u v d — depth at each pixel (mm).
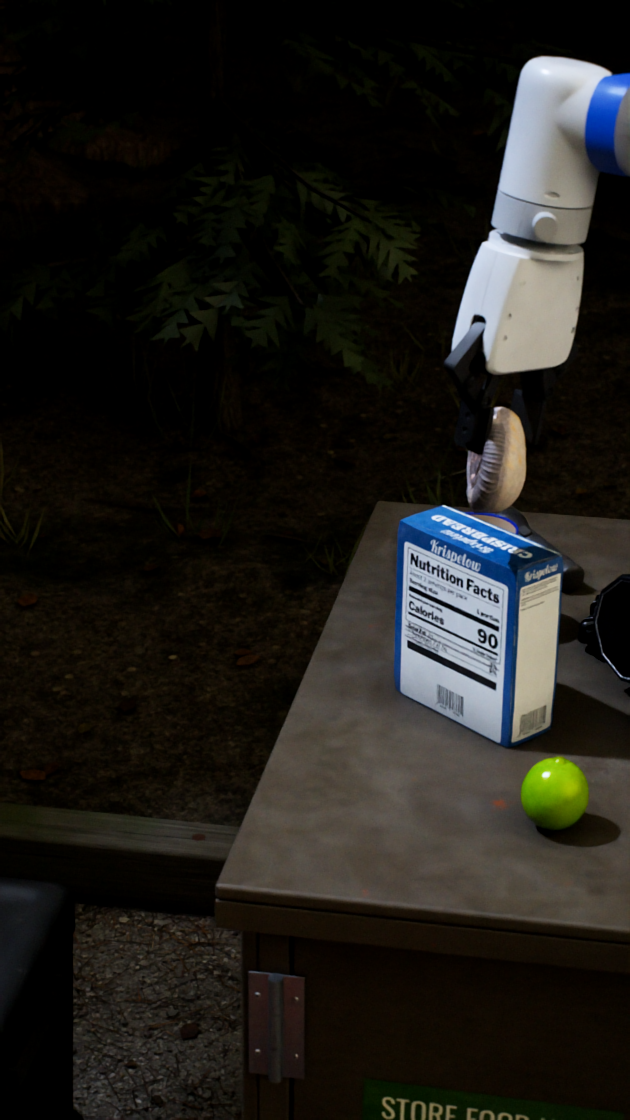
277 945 1607
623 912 1523
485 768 1721
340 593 2046
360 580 2076
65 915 2154
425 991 1600
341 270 4718
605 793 1685
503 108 4385
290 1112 1681
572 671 1891
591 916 1518
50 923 2122
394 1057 1631
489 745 1759
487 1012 1598
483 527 1769
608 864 1584
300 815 1648
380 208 4389
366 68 4891
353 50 4858
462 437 1633
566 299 1614
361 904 1536
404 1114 1652
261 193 4411
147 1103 2778
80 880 3214
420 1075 1634
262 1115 1678
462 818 1646
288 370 4290
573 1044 1595
